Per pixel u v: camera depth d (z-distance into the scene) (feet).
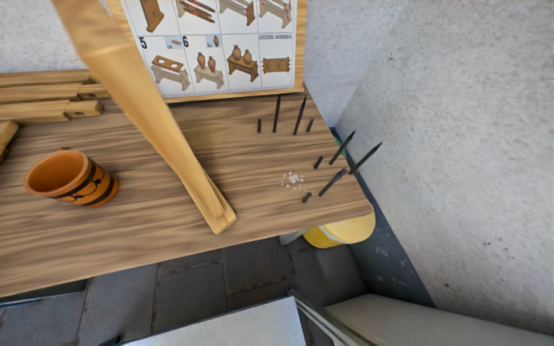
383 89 2.294
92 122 1.466
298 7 1.460
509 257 1.416
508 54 1.257
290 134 1.539
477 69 1.421
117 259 0.971
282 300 2.485
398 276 2.540
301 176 1.324
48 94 1.499
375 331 1.879
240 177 1.286
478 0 1.358
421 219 2.073
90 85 1.593
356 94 2.786
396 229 2.442
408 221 2.243
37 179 0.917
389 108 2.251
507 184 1.362
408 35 1.892
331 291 3.220
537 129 1.188
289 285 3.227
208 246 1.034
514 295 1.423
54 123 1.434
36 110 1.397
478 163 1.506
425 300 2.189
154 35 1.353
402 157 2.181
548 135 1.150
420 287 2.227
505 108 1.310
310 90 2.619
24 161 1.242
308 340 2.850
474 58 1.428
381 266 2.844
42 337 2.677
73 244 0.995
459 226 1.715
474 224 1.599
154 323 2.847
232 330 2.287
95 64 0.239
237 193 1.220
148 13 1.284
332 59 2.261
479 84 1.423
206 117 1.580
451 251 1.819
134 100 0.301
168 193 1.188
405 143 2.115
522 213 1.312
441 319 1.798
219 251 3.440
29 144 1.316
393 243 2.533
